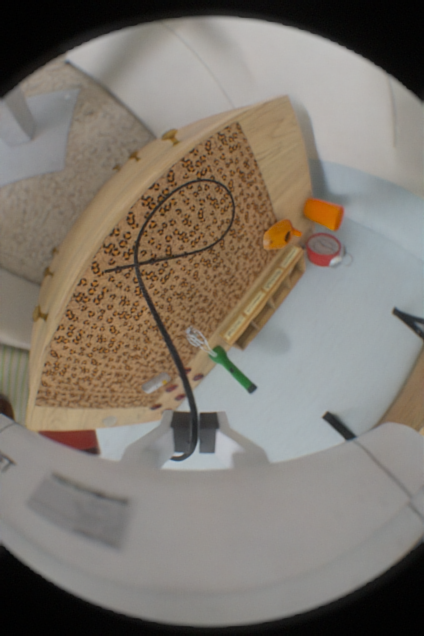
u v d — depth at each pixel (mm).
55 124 221
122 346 253
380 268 357
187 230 212
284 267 392
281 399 414
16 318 395
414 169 98
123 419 379
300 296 469
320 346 405
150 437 62
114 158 529
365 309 364
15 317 393
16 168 238
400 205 229
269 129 164
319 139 230
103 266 170
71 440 355
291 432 372
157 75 168
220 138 146
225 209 225
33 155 260
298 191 297
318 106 140
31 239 495
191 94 248
